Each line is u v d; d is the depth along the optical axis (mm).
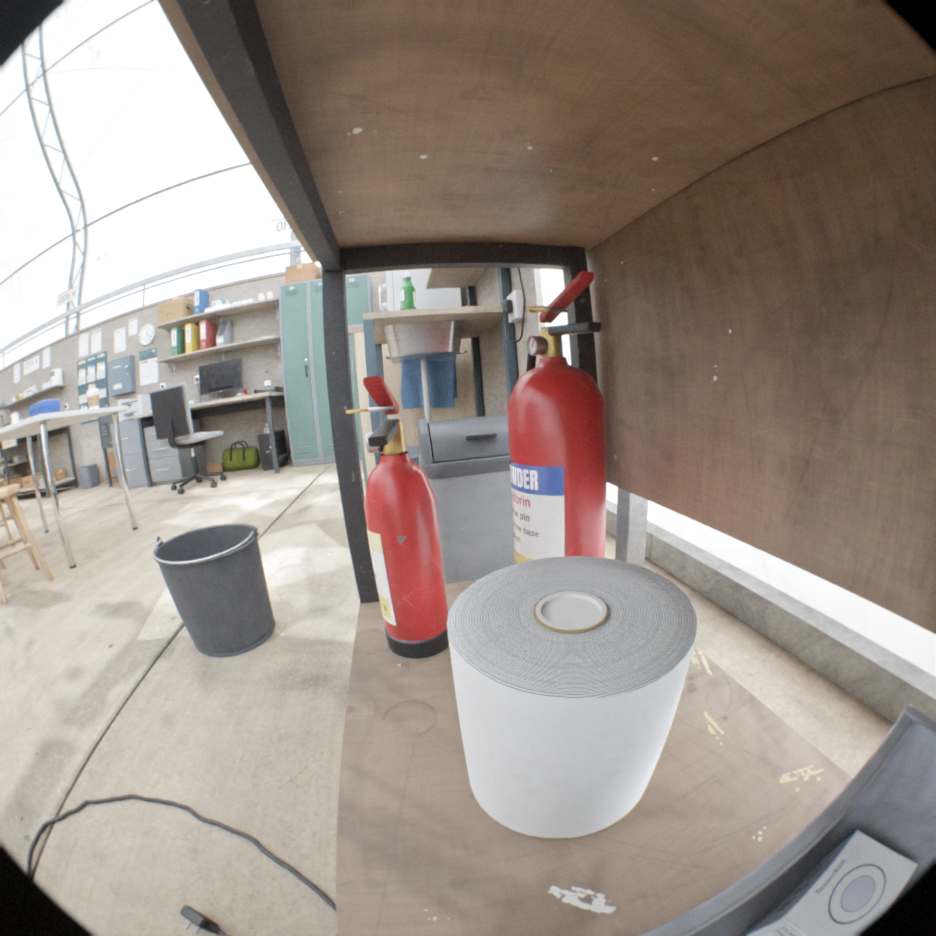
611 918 118
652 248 508
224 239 3555
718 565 813
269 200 3585
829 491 276
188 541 834
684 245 437
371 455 1751
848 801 66
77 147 1700
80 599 804
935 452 147
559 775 198
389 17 131
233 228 3553
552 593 303
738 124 221
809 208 225
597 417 499
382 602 532
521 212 516
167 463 2930
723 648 635
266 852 252
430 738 367
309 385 3324
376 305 3742
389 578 509
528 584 324
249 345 3438
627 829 213
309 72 174
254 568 784
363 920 126
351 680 472
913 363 161
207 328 3178
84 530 1549
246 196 3496
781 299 304
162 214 3222
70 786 177
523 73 208
